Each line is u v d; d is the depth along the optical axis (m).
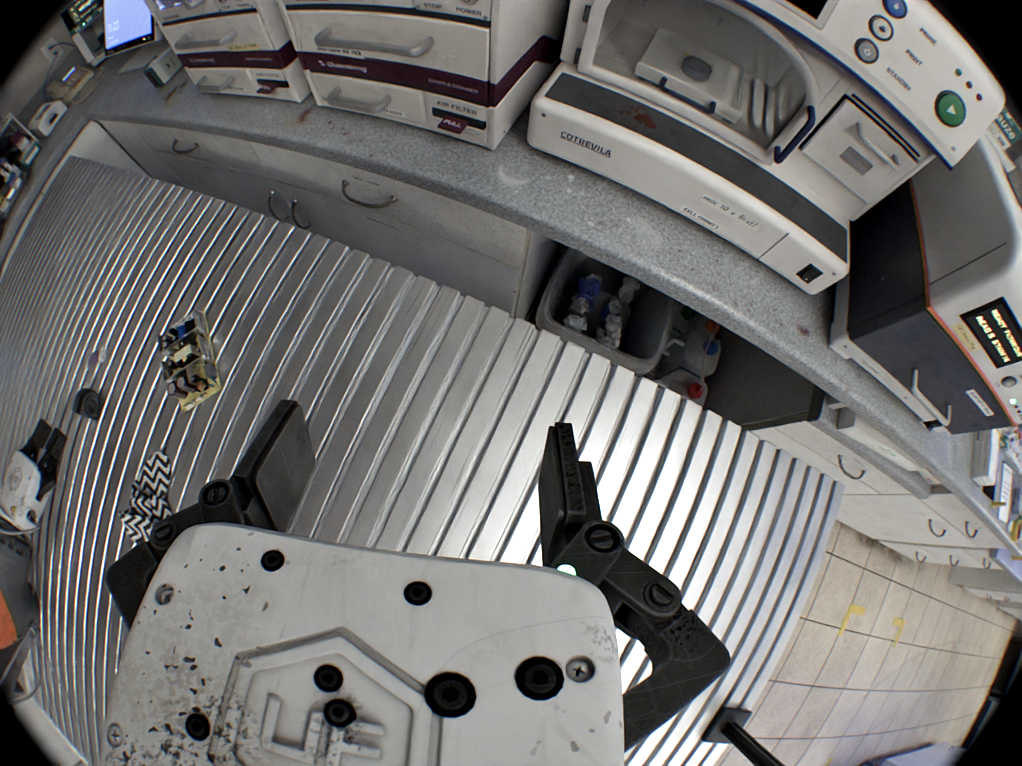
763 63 0.415
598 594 0.074
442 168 0.499
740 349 1.096
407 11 0.306
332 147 0.506
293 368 0.467
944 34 0.099
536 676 0.058
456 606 0.068
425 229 0.702
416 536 0.439
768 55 0.396
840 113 0.277
